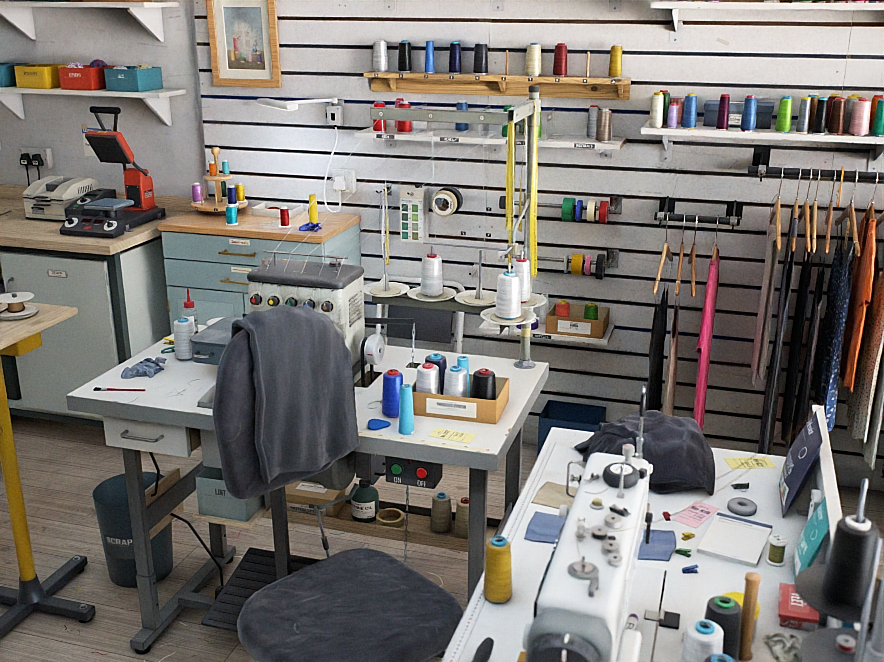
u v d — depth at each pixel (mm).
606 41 3322
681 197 3416
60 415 3842
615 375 3719
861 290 2883
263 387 1918
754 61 3205
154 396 2371
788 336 3462
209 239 3607
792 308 3426
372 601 2014
